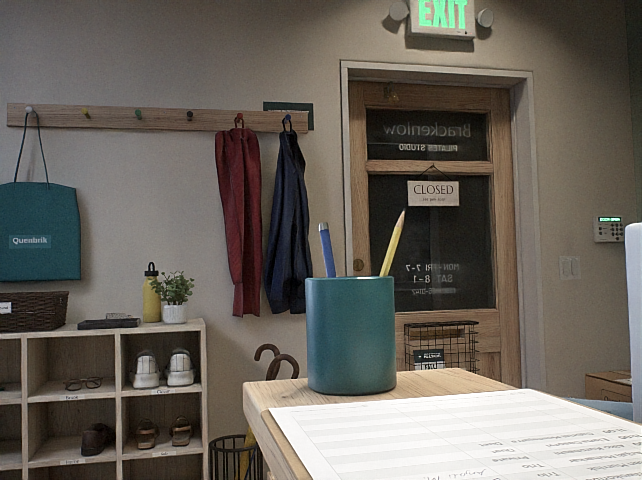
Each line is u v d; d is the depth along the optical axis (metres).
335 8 2.696
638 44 2.968
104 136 2.439
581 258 2.914
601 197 2.959
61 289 2.369
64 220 2.330
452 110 2.970
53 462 2.011
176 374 2.140
